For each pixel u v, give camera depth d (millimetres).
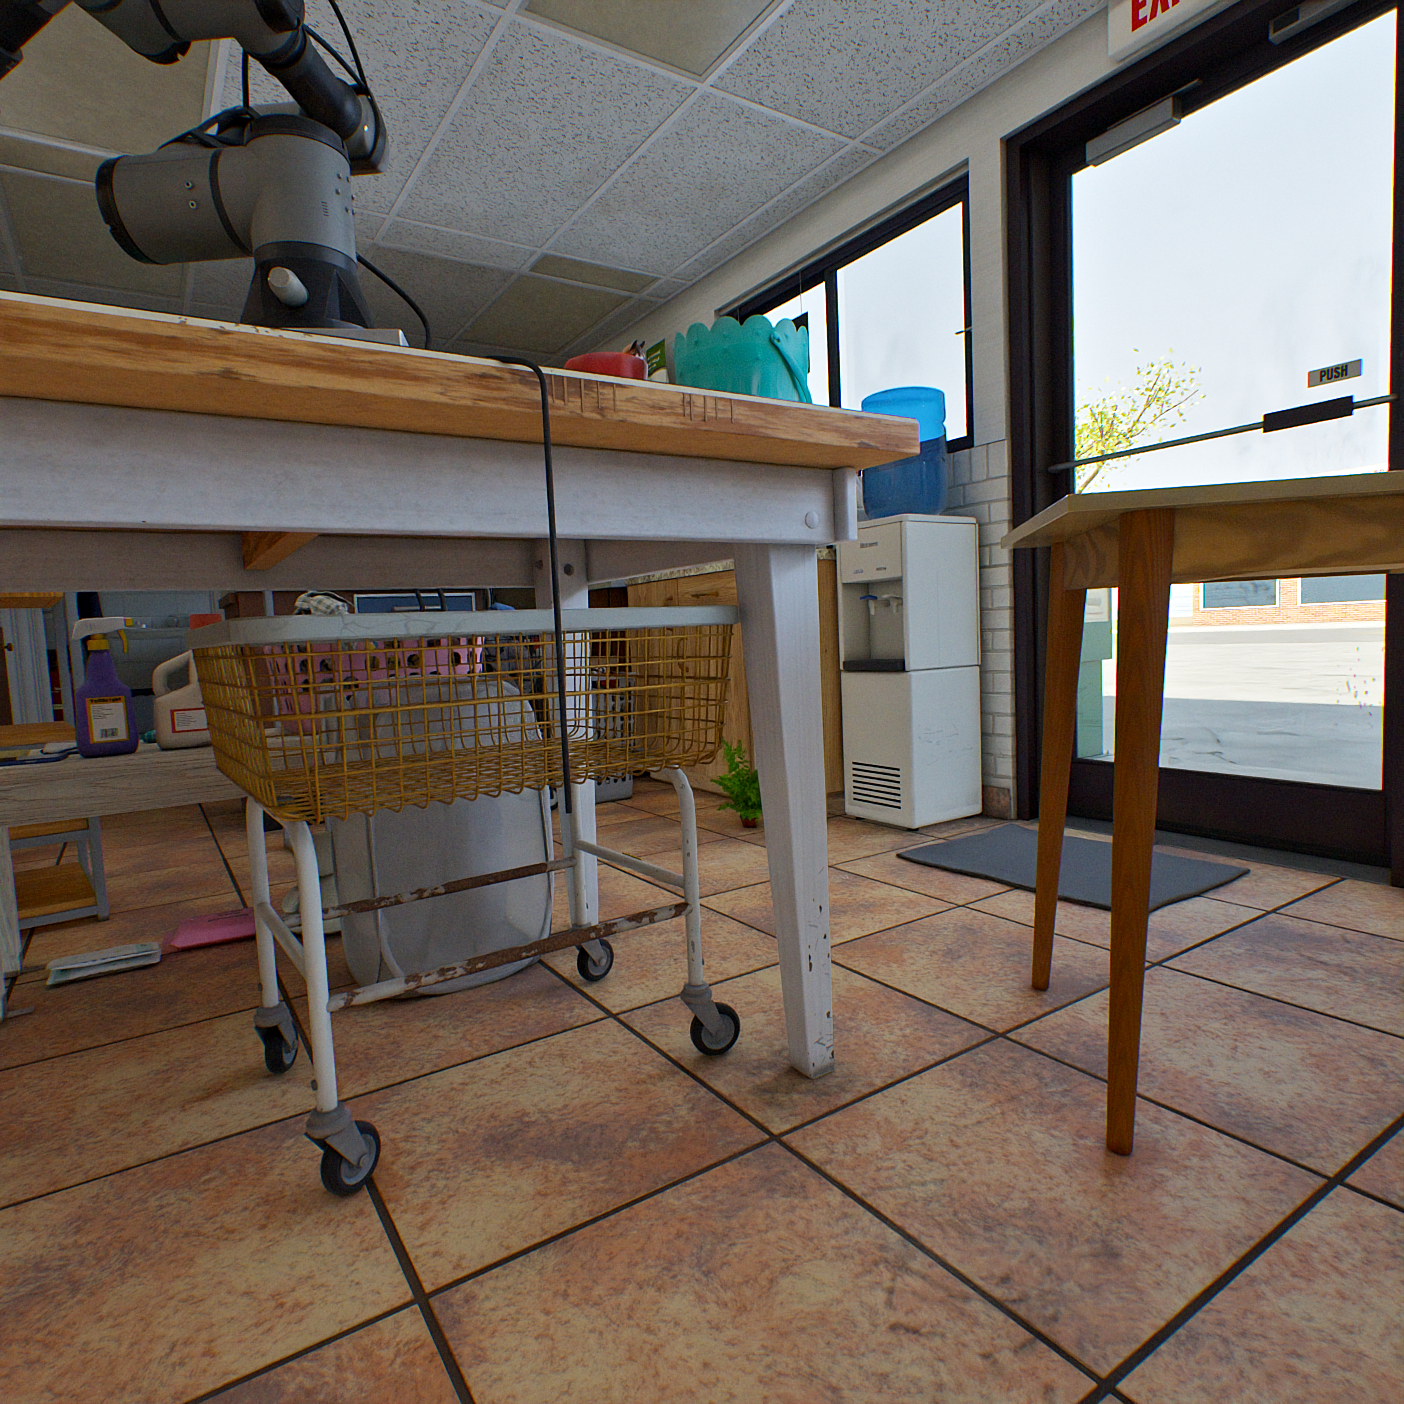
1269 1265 841
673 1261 883
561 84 2512
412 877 1618
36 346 597
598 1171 1037
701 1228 930
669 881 1314
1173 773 2465
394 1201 999
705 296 3913
